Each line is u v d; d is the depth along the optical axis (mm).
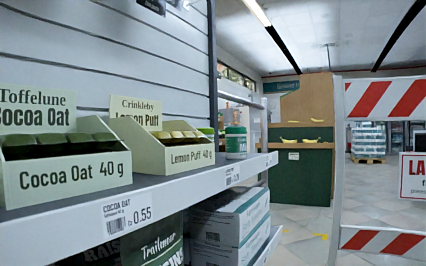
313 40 5514
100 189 249
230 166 398
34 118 292
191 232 484
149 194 231
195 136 446
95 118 325
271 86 9553
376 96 830
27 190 177
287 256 1326
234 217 434
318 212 2073
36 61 327
